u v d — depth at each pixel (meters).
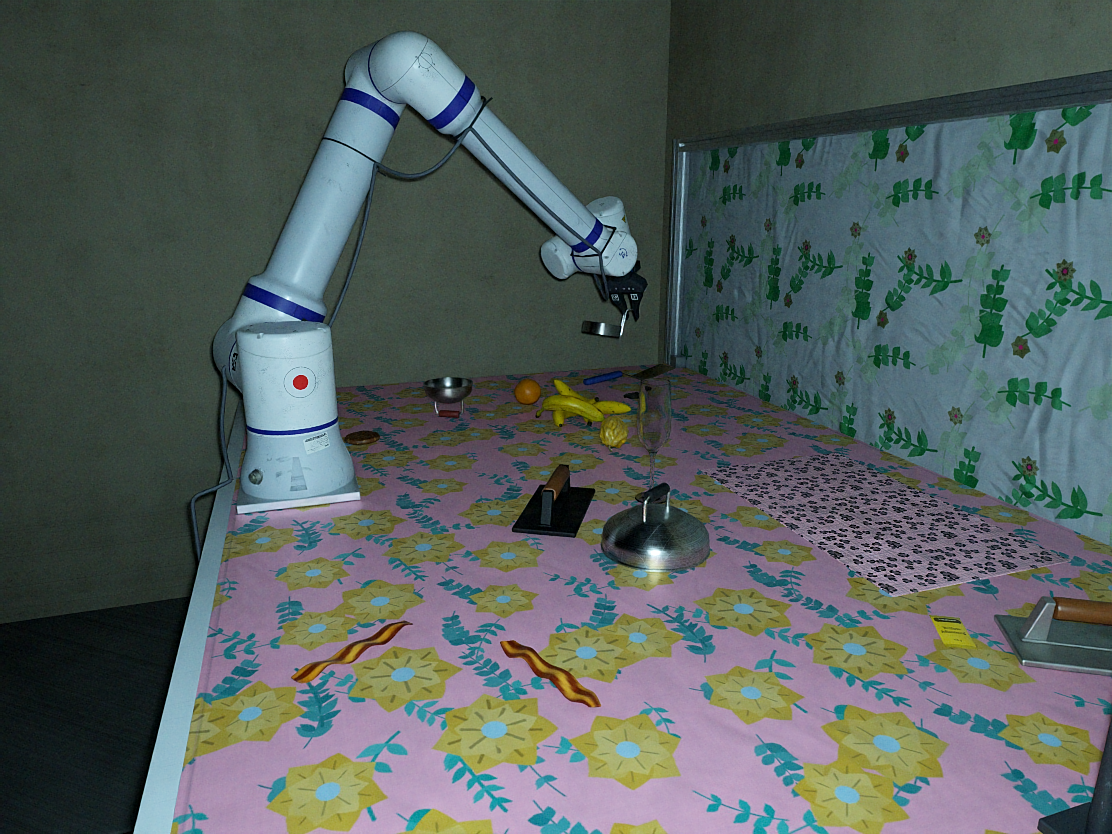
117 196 2.130
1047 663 0.862
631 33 2.464
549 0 2.358
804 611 0.987
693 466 1.524
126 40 2.043
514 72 2.381
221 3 2.089
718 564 1.114
